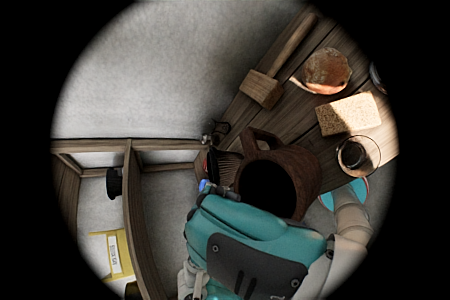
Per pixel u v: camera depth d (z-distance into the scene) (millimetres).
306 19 114
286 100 230
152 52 169
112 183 292
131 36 116
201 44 198
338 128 128
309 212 743
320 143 175
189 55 214
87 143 227
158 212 488
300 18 136
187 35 168
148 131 378
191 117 418
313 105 179
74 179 250
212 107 414
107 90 179
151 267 247
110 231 174
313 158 133
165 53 185
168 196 571
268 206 159
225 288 147
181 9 112
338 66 94
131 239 189
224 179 274
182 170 721
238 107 376
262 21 169
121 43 116
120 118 268
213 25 163
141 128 349
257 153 124
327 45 118
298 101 205
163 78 240
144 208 457
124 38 112
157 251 368
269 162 217
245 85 267
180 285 109
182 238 472
